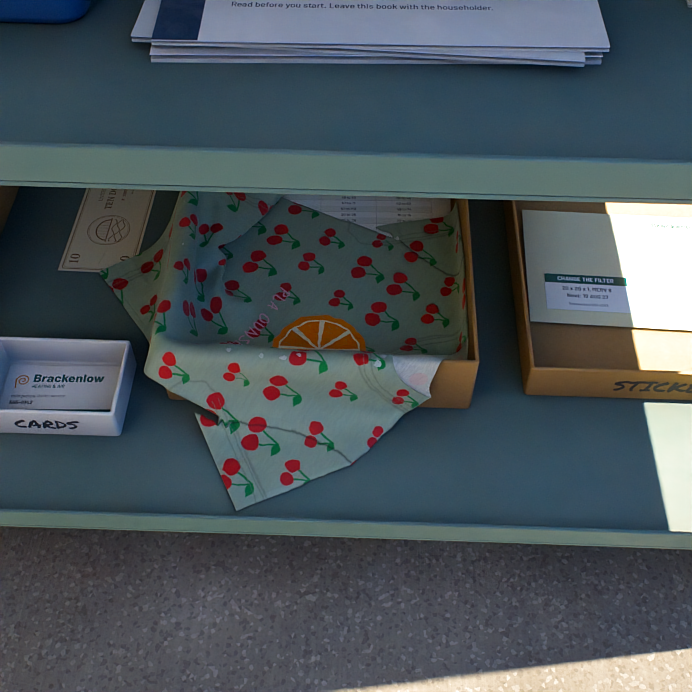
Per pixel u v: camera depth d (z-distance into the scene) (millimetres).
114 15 454
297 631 716
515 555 758
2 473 655
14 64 428
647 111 409
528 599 734
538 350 725
